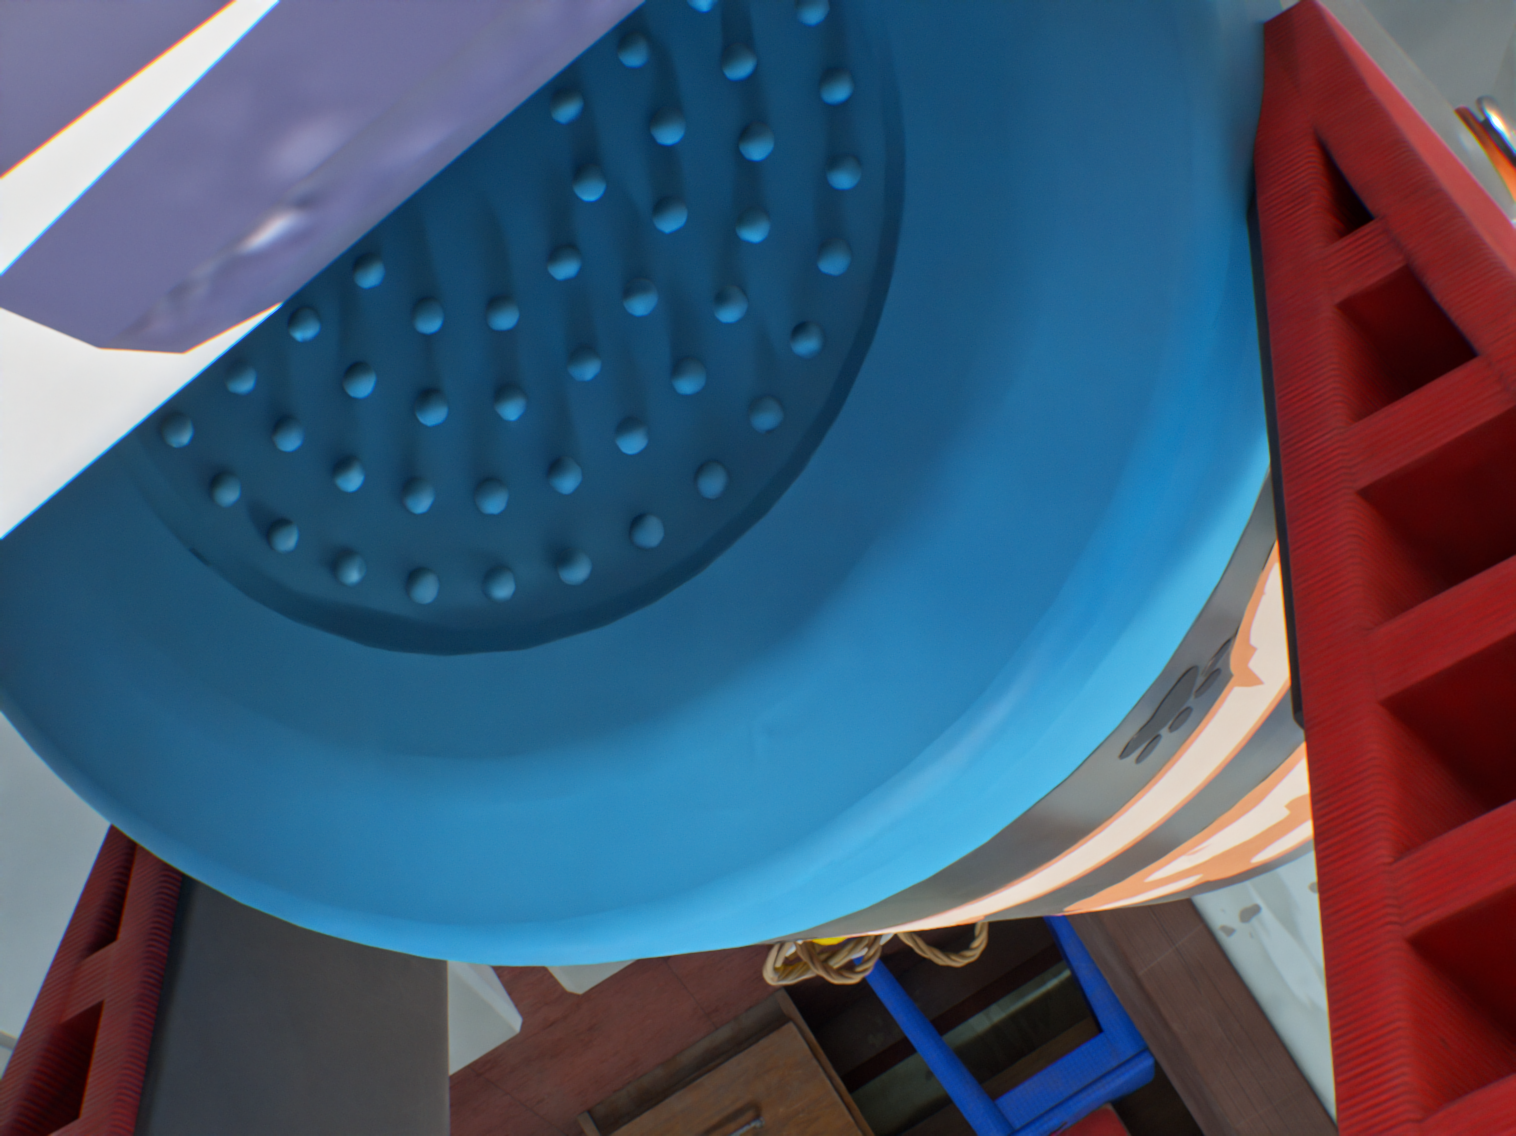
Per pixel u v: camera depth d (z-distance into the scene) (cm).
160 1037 18.1
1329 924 12.9
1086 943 202.0
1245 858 24.7
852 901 17.4
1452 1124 12.0
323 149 8.9
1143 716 17.9
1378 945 12.7
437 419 16.7
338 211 9.4
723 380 16.3
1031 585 15.9
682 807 16.4
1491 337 14.3
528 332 16.6
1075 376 15.8
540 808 16.5
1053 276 15.8
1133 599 16.3
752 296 16.3
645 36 16.5
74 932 19.0
